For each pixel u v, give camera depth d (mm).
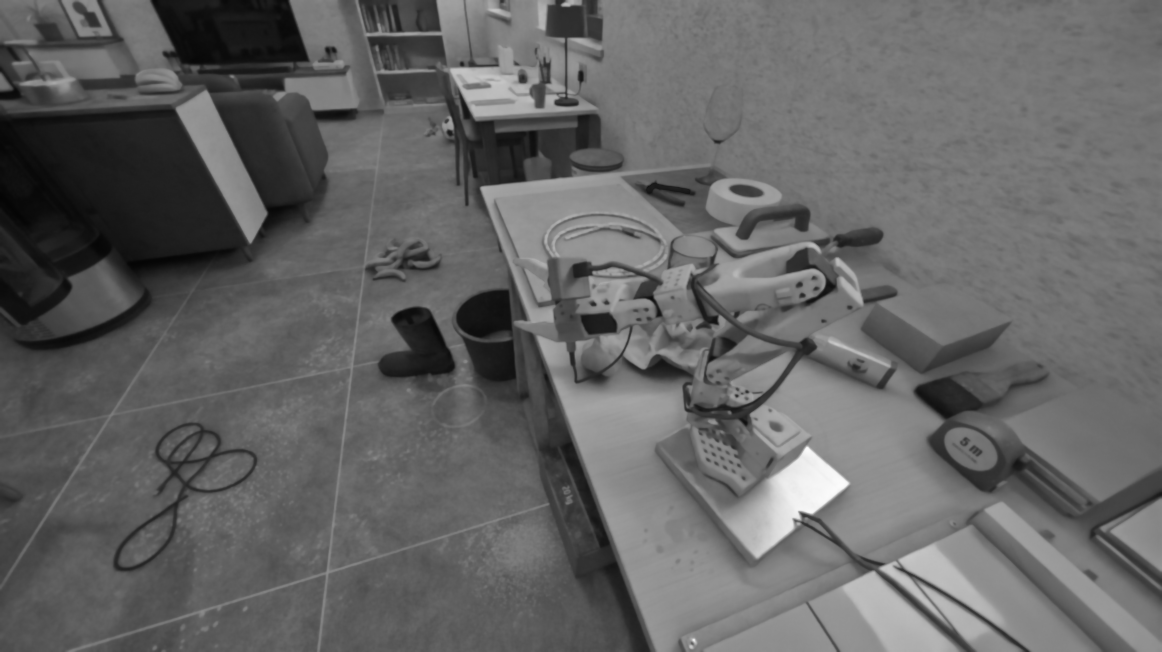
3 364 1629
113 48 3730
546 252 797
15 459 1312
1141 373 531
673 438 472
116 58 3745
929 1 673
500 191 1052
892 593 349
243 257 2285
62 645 950
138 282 1912
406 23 4492
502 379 1610
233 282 2098
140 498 1226
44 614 996
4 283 1288
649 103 1594
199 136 1882
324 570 1091
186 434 1402
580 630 1002
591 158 1675
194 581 1062
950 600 346
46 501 1211
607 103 1964
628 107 1767
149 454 1340
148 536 1144
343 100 4356
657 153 1610
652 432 498
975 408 531
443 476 1306
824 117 897
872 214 838
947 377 556
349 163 3463
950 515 426
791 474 440
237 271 2177
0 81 1690
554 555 1133
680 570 381
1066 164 560
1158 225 495
